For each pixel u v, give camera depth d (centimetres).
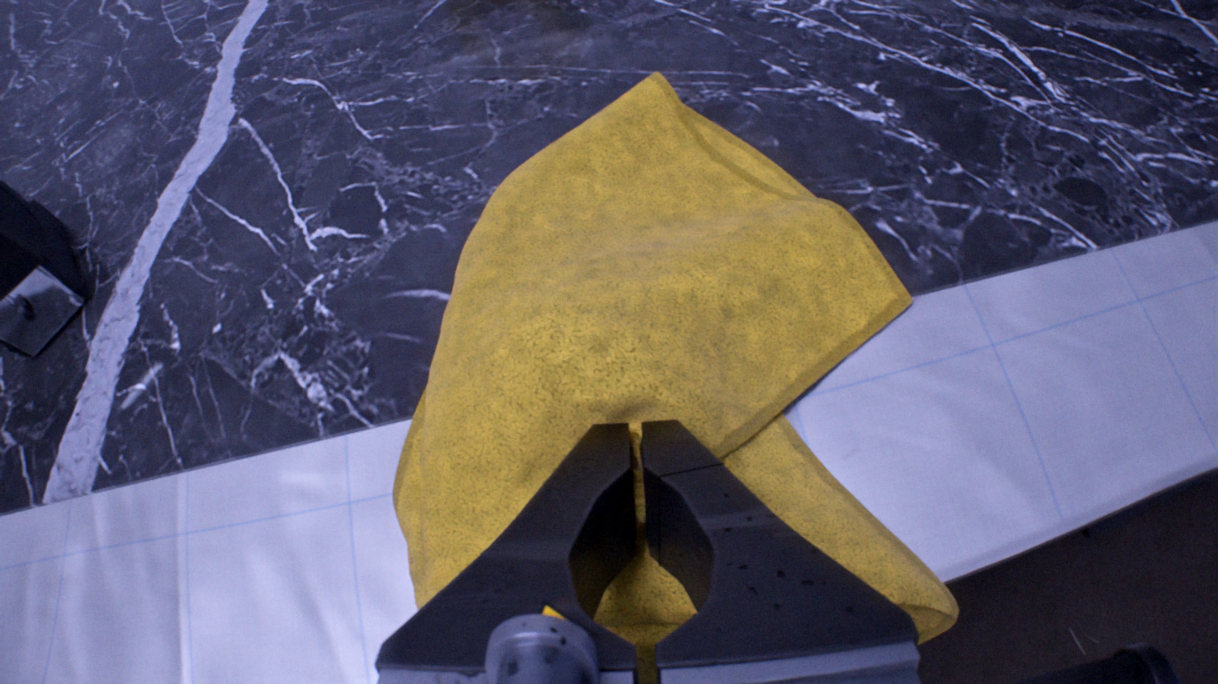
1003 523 18.2
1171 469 17.9
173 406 23.1
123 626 19.6
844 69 26.7
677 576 15.3
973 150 24.1
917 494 19.0
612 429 16.8
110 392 23.9
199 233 27.2
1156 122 24.1
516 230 21.7
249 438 22.1
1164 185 22.5
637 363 16.9
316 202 26.7
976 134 24.5
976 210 22.8
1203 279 20.7
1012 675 80.3
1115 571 83.9
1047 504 18.2
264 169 28.3
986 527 18.2
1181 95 24.7
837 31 27.9
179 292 25.7
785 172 24.2
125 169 30.8
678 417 17.1
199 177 29.0
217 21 36.6
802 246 20.8
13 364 25.6
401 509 20.1
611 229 22.2
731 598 11.2
